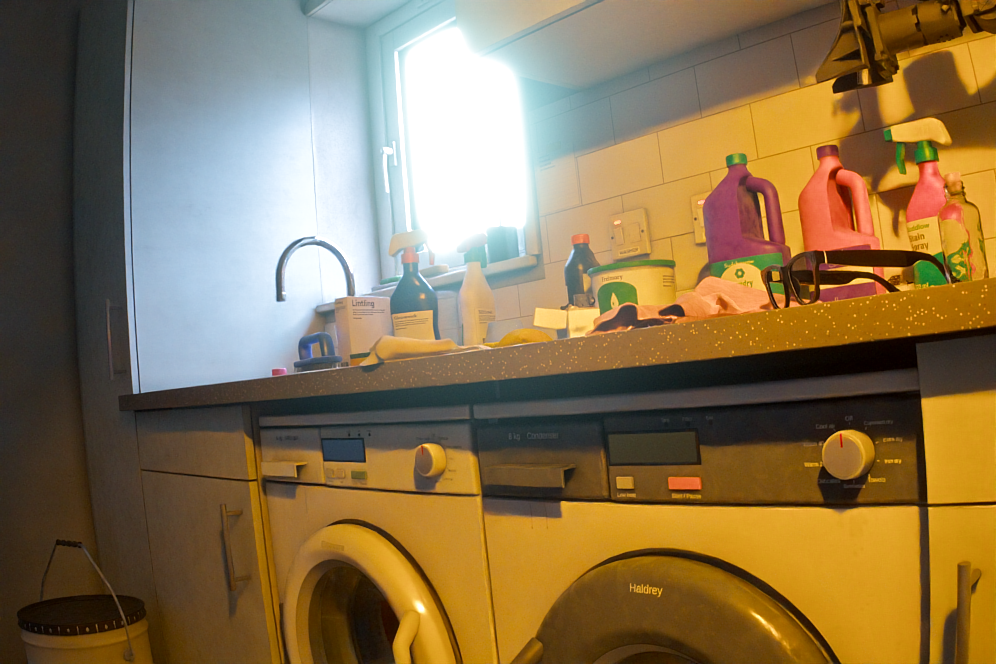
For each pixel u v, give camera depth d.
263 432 1.539
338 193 2.473
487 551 1.125
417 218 2.476
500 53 1.455
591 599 0.927
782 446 0.805
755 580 0.837
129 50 2.060
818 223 1.181
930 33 0.986
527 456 1.054
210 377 2.129
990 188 1.131
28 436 2.209
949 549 0.655
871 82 1.093
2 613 2.056
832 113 1.316
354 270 2.480
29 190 2.291
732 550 0.849
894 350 1.257
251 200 2.273
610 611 0.905
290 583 1.401
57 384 2.293
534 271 1.813
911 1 1.202
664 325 0.827
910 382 0.713
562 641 0.956
